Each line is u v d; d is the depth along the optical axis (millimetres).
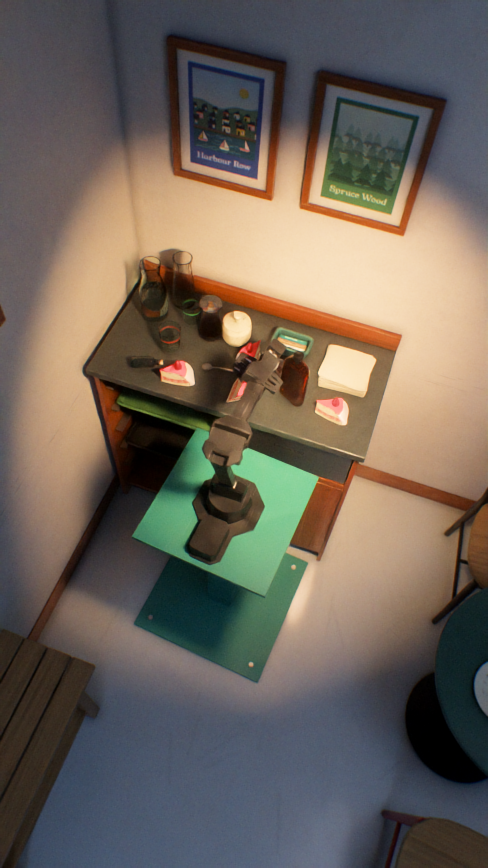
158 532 1886
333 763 2304
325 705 2412
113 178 1913
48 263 1709
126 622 2544
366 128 1619
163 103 1768
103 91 1702
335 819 2208
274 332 2144
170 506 1935
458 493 2815
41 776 1845
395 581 2698
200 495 1951
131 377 2071
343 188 1780
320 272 2068
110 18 1624
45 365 1871
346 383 2057
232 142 1781
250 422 2003
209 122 1755
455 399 2335
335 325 2187
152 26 1605
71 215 1745
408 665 2510
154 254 2258
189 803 2212
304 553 2747
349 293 2098
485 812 2244
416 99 1509
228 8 1509
